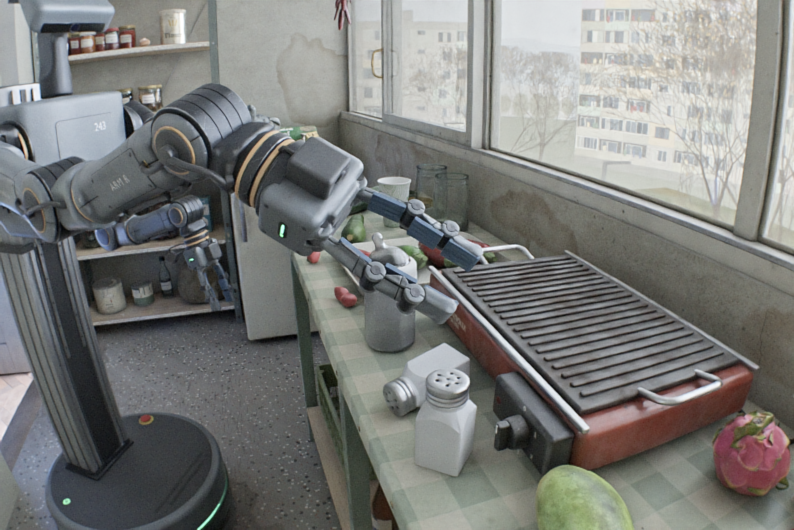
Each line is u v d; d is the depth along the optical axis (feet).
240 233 6.953
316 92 8.474
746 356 1.758
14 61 5.426
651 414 1.360
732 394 1.476
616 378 1.485
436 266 3.125
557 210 2.988
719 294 1.883
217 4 7.439
